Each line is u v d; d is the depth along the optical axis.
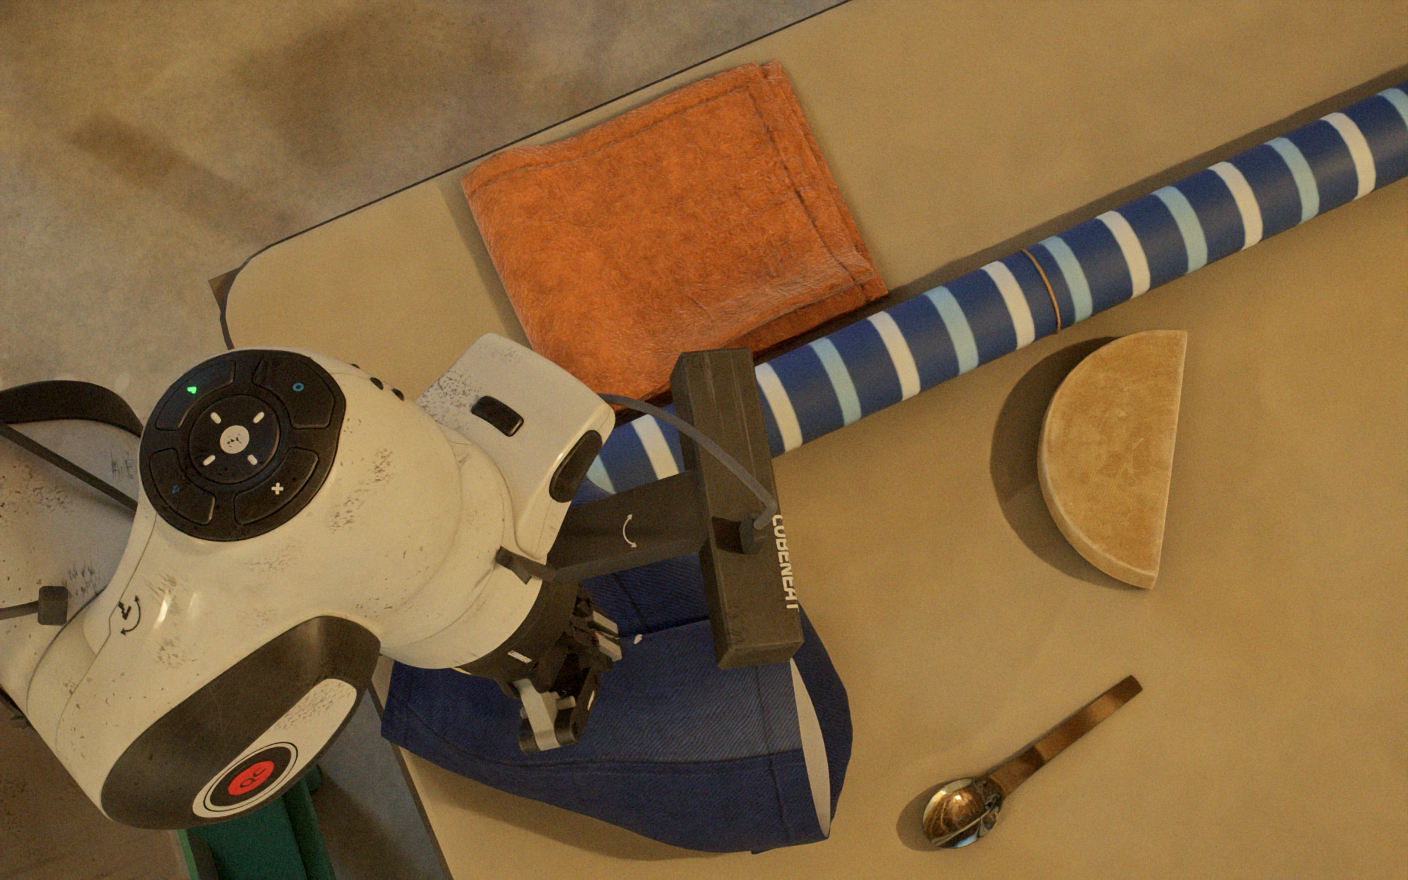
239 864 1.765
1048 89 1.323
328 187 2.092
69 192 2.098
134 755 0.796
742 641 0.896
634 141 1.309
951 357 1.237
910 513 1.251
